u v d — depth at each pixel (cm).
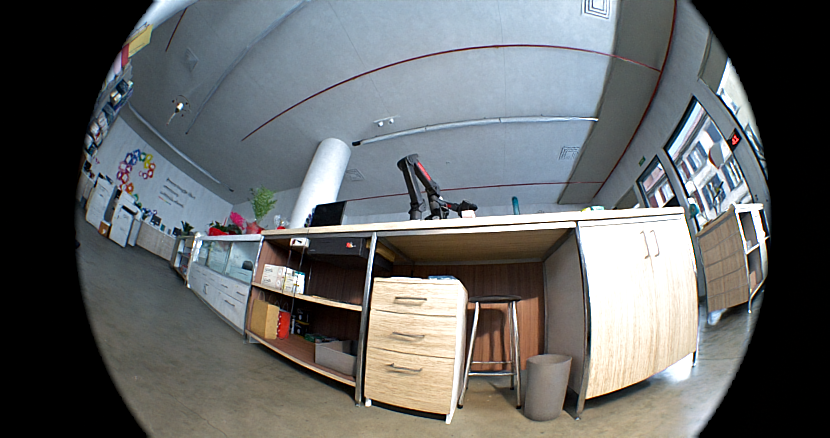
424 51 264.3
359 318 154.1
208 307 147.8
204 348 60.1
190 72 175.9
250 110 344.1
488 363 104.5
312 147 489.0
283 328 124.1
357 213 858.7
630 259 62.1
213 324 106.2
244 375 59.3
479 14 192.8
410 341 79.8
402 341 80.6
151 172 342.7
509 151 465.9
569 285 86.8
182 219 545.3
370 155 521.0
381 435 48.4
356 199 725.0
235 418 26.9
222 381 43.1
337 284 172.9
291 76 288.3
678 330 35.5
